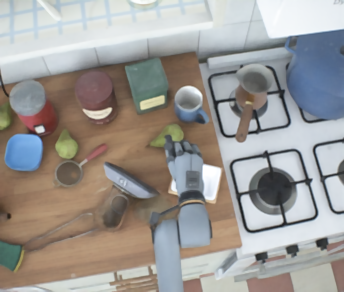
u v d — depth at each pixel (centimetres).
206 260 143.8
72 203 118.0
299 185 125.8
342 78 115.3
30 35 70.3
